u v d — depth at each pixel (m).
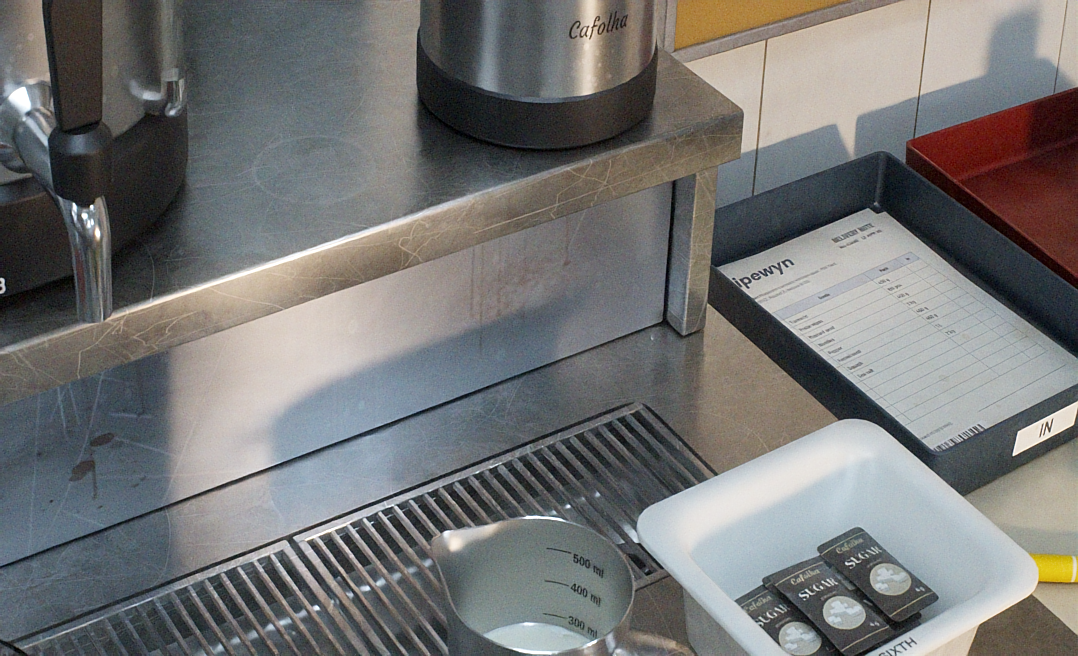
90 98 0.941
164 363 1.151
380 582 1.238
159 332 1.090
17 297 1.075
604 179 1.230
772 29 1.733
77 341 1.062
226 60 1.297
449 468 1.238
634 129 1.248
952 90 1.933
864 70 1.851
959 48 1.914
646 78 1.239
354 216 1.154
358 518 1.198
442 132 1.234
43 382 1.060
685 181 1.313
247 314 1.120
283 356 1.198
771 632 1.094
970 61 1.931
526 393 1.302
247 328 1.175
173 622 1.159
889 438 1.165
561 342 1.324
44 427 1.121
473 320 1.273
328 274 1.141
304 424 1.229
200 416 1.181
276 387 1.205
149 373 1.148
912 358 1.615
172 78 1.077
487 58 1.198
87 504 1.160
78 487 1.151
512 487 1.272
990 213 1.723
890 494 1.152
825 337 1.633
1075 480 1.517
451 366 1.278
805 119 1.832
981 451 1.478
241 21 1.342
